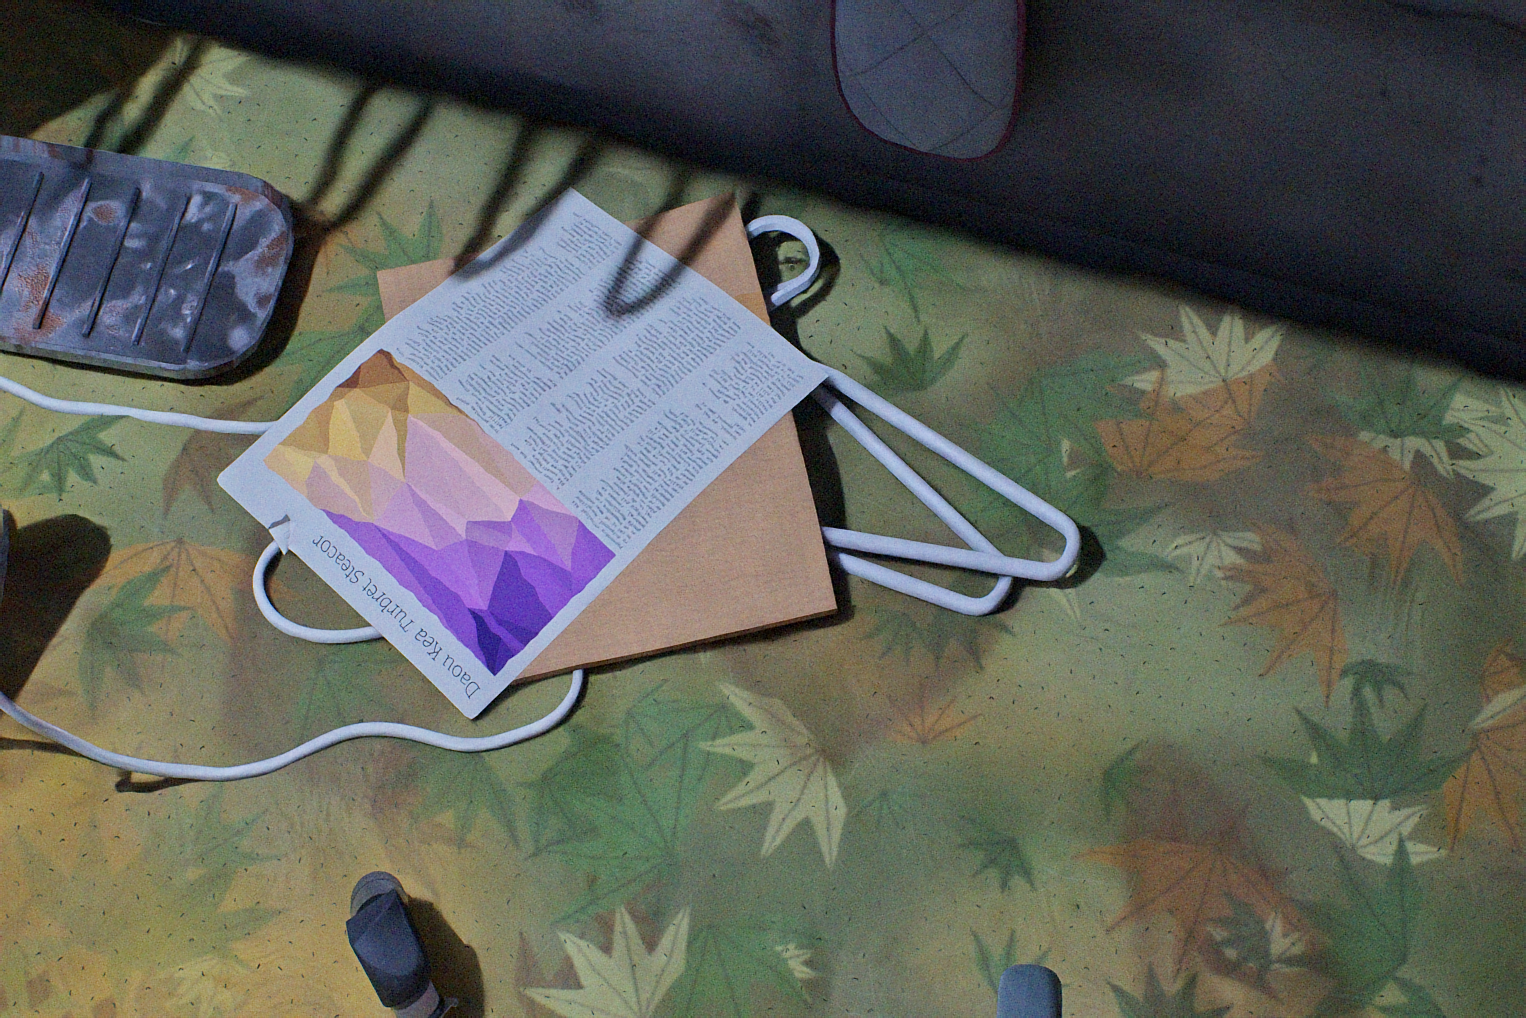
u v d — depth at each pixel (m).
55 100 2.402
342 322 2.293
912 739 2.112
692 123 2.404
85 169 2.350
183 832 2.074
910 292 2.297
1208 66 2.245
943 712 2.120
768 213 2.336
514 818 2.083
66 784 2.092
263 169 2.363
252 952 2.034
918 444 2.230
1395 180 2.252
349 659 2.145
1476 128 2.210
